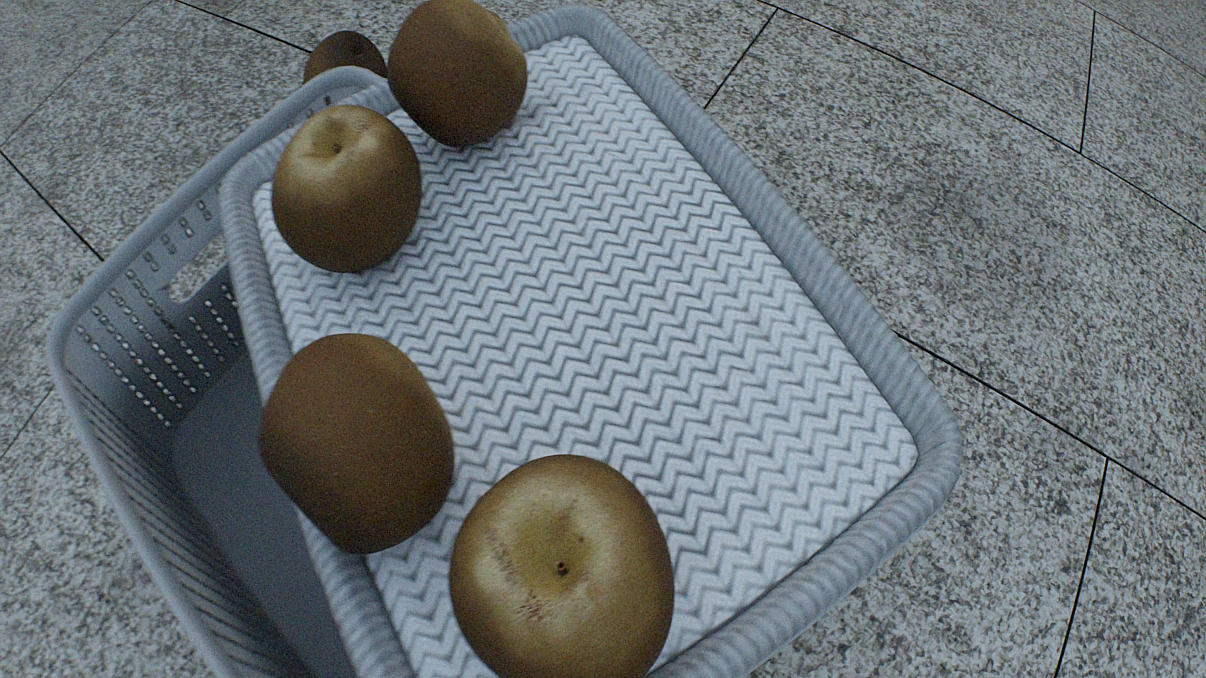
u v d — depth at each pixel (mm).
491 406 338
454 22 362
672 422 329
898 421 323
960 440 304
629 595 229
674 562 298
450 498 316
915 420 318
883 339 330
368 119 351
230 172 410
